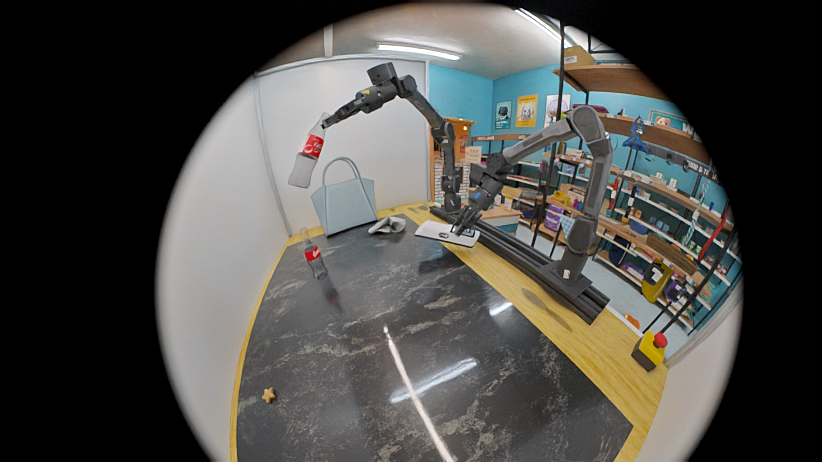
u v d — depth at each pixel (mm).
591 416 216
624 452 150
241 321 315
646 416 183
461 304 432
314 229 888
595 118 189
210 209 211
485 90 2660
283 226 759
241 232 371
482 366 311
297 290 462
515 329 375
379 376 290
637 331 351
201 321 170
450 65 1962
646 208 1537
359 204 786
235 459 102
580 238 350
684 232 1124
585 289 429
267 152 503
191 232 152
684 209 1025
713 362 99
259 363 266
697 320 1114
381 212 1035
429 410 250
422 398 265
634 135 461
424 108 436
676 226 1210
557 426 216
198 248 178
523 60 1487
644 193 1319
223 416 140
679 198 427
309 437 187
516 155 387
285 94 362
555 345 339
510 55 1417
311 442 181
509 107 2663
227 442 114
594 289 424
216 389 154
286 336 333
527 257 539
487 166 459
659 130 353
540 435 209
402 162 959
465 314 408
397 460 186
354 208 779
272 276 523
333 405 238
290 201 743
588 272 2055
